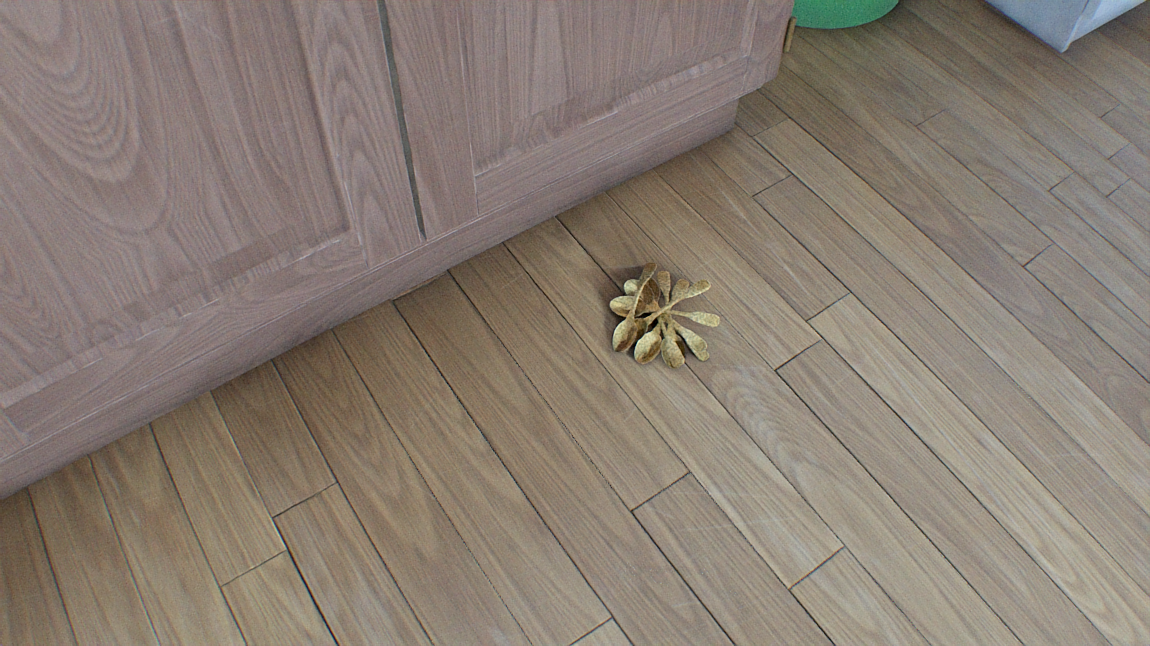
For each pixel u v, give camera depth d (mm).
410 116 744
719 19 903
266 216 726
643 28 843
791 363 931
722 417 890
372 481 839
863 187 1095
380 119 726
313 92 666
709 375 920
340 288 912
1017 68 1268
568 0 757
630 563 794
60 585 757
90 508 808
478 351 934
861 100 1202
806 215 1063
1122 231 1062
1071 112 1209
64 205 591
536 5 739
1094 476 845
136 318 719
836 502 832
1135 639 737
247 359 899
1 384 670
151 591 760
